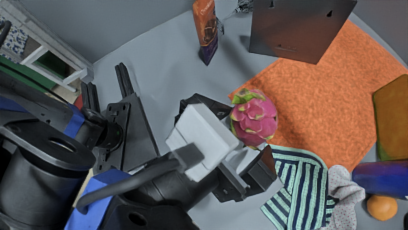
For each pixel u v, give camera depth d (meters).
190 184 0.134
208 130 0.086
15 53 1.104
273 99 0.376
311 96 0.359
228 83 0.418
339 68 0.367
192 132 0.093
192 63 0.460
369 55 0.359
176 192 0.128
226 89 0.413
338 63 0.372
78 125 0.238
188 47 0.484
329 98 0.348
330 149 0.310
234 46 0.455
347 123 0.319
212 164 0.087
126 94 0.437
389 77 0.326
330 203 0.258
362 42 0.377
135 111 0.400
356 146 0.298
